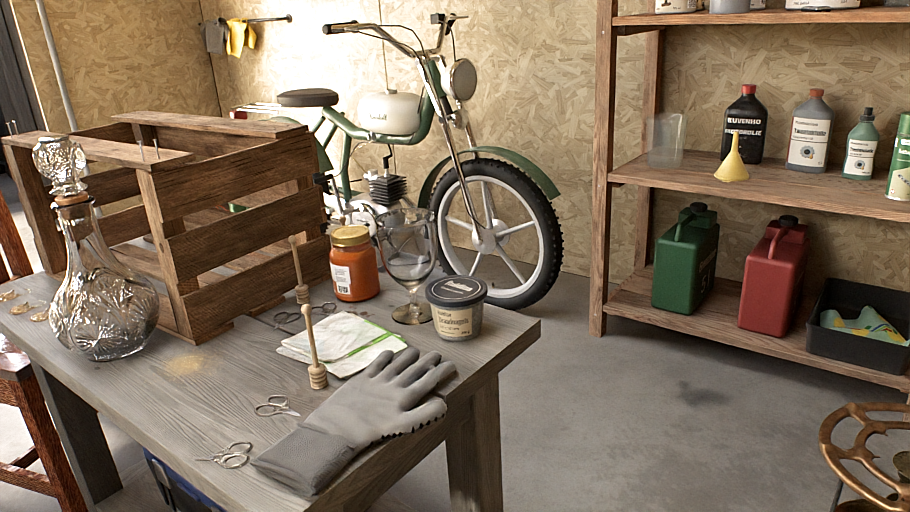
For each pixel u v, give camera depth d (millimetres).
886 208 1392
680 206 2096
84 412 1158
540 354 1927
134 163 771
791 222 1738
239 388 748
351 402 677
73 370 807
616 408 1654
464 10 2354
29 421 1218
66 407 1129
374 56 2717
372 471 628
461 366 766
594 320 1984
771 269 1645
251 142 1039
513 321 864
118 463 1556
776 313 1676
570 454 1499
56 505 1425
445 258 2276
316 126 2404
